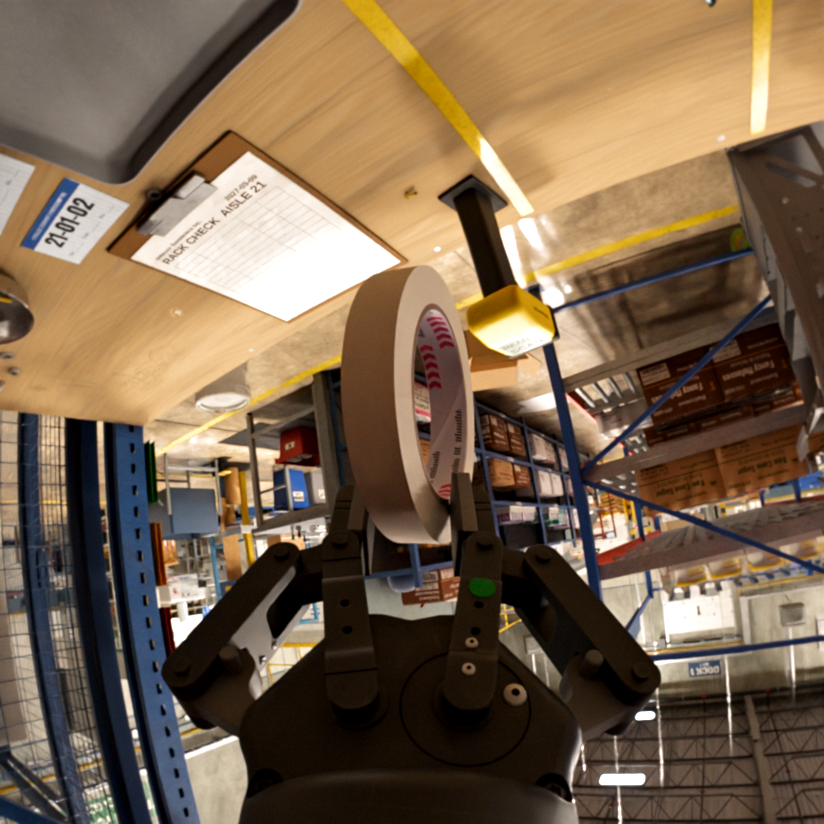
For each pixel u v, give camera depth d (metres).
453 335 0.210
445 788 0.072
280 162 0.413
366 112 0.368
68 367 0.716
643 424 2.852
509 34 0.292
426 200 0.508
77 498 1.071
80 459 1.077
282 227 0.510
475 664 0.111
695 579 2.095
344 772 0.078
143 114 0.311
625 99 0.360
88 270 0.499
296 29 0.270
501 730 0.106
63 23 0.209
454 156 0.439
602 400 2.709
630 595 18.412
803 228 1.063
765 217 1.132
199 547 10.660
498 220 0.559
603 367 2.164
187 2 0.225
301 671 0.119
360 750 0.103
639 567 2.094
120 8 0.214
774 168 1.221
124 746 1.029
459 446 0.230
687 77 0.325
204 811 9.418
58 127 0.293
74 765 1.423
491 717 0.109
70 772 1.381
